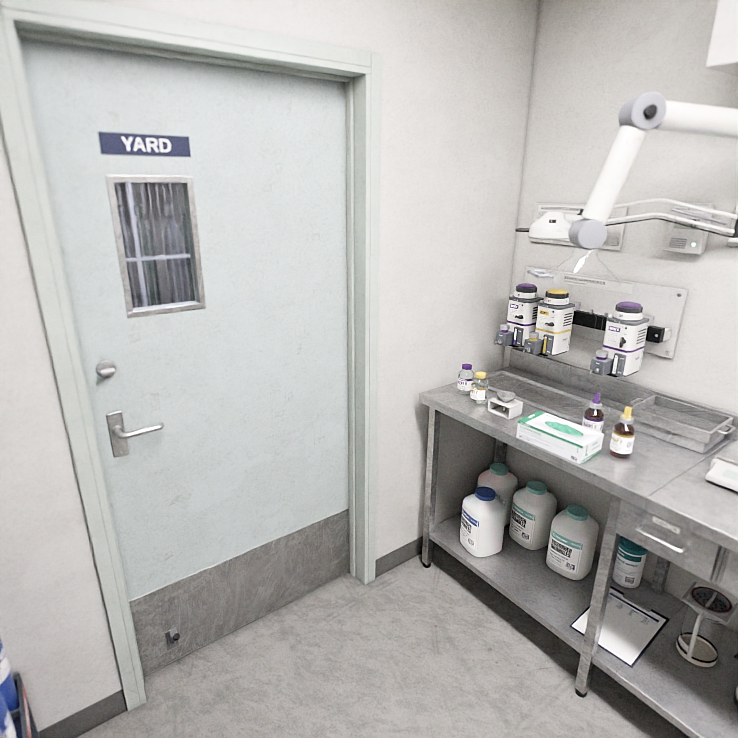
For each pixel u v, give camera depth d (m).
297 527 2.126
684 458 1.618
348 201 1.824
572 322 2.045
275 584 2.139
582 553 2.030
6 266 1.227
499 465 2.402
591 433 1.638
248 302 1.720
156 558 1.780
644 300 1.883
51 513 1.443
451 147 1.937
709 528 1.296
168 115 1.425
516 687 1.851
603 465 1.576
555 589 2.033
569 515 2.058
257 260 1.698
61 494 1.445
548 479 2.420
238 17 1.378
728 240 1.596
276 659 1.959
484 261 2.220
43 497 1.419
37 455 1.381
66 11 1.154
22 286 1.257
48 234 1.249
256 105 1.559
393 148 1.784
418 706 1.783
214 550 1.913
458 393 2.123
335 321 1.953
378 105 1.689
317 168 1.735
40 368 1.328
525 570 2.133
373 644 2.024
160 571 1.803
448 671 1.912
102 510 1.515
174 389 1.651
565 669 1.921
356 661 1.951
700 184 1.680
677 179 1.731
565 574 2.089
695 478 1.507
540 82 2.060
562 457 1.622
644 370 1.950
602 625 1.860
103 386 1.520
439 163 1.924
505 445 2.535
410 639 2.047
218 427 1.782
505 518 2.286
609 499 2.180
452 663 1.944
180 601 1.885
